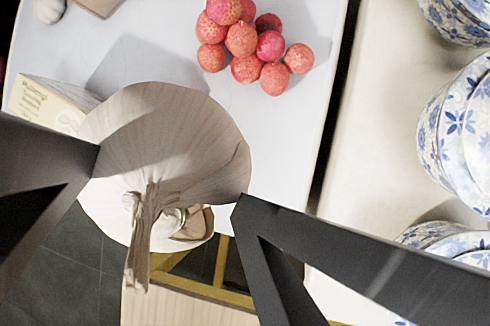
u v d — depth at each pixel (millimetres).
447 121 148
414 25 216
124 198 70
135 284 52
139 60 361
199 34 287
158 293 449
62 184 54
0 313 1763
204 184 75
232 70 305
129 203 69
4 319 1759
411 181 230
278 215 66
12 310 1712
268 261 65
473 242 150
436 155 169
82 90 352
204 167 74
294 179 330
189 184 73
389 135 230
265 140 334
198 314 436
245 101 335
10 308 1716
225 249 1134
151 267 505
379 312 246
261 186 340
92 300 1503
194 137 73
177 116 72
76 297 1531
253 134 336
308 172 325
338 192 245
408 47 219
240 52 273
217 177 77
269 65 292
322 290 256
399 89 225
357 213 242
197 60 343
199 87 346
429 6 181
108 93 377
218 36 283
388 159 232
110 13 359
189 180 73
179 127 71
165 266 548
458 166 148
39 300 1618
